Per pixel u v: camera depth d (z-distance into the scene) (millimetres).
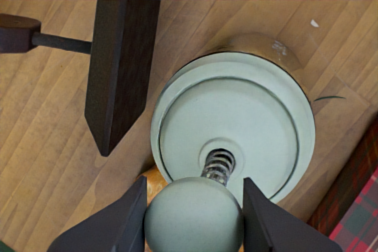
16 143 500
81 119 483
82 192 502
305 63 438
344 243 391
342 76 436
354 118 443
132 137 479
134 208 227
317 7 425
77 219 510
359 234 385
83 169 495
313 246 193
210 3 438
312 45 434
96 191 499
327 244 195
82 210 507
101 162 491
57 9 460
